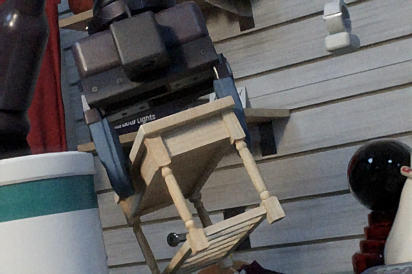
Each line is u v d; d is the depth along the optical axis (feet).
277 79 6.106
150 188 1.863
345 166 5.818
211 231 1.646
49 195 1.639
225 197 6.360
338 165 5.847
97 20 1.895
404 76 5.579
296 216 6.030
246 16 6.237
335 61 5.853
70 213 1.658
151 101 1.917
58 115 6.327
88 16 6.113
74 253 1.647
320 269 5.929
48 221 1.629
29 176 1.625
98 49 1.864
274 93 6.121
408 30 5.562
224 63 1.838
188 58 1.833
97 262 1.694
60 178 1.659
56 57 6.442
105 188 7.011
